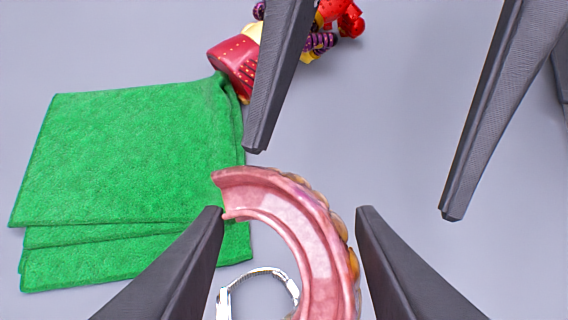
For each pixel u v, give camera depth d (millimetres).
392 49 471
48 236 362
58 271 349
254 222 371
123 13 531
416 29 485
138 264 348
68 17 534
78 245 360
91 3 546
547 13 84
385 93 438
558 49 422
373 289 82
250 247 347
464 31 479
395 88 441
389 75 451
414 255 75
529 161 386
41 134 416
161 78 468
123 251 355
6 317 339
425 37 477
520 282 330
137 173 386
